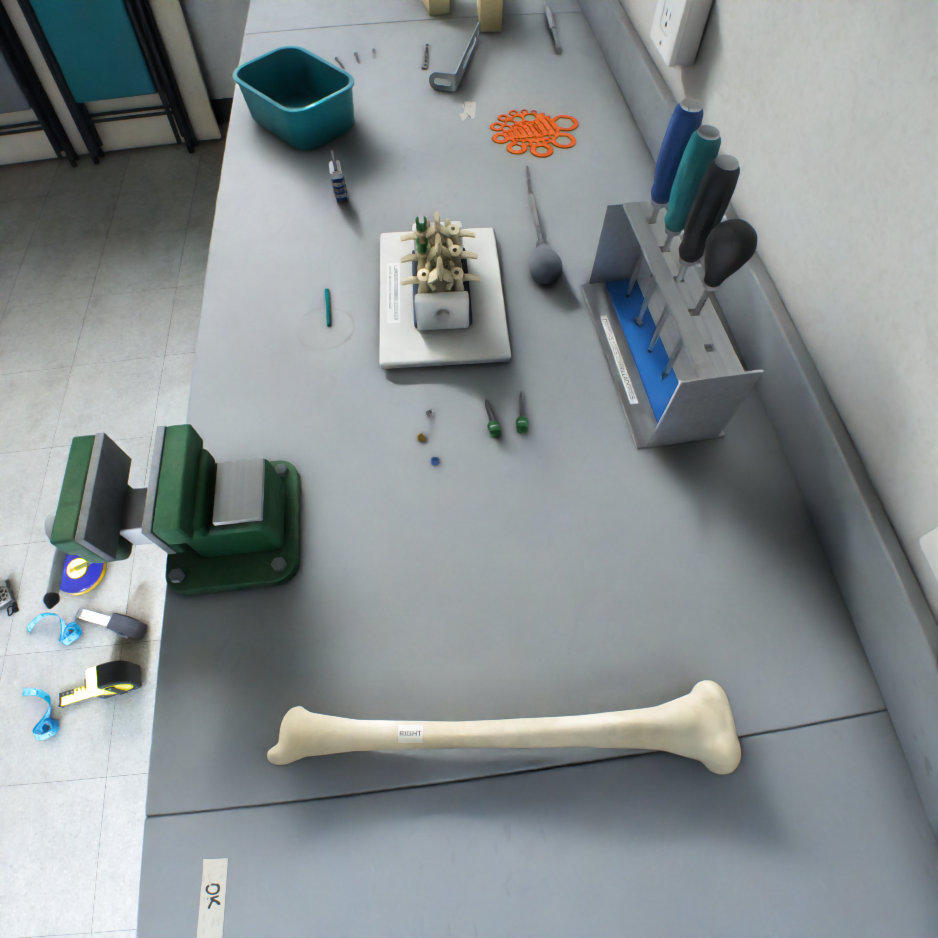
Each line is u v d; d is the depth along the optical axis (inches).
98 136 88.90
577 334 27.31
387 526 22.75
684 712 17.82
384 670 20.21
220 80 90.37
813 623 20.96
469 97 36.63
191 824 17.90
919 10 15.65
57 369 71.53
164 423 67.73
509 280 28.93
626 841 17.76
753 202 25.51
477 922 16.76
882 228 18.41
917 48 15.96
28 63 80.04
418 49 39.53
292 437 24.63
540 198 31.90
